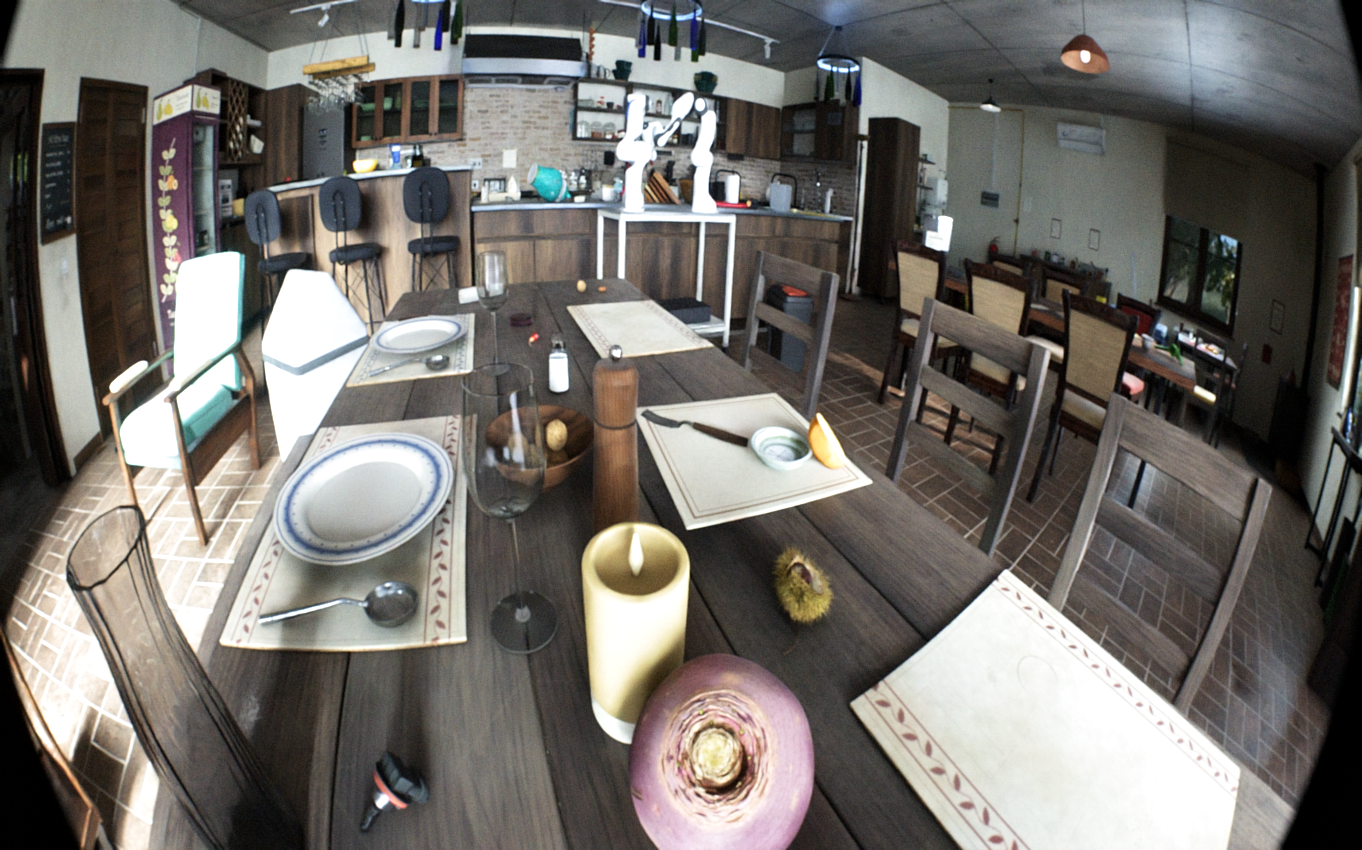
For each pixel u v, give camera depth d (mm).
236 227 3020
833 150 5992
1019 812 185
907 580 434
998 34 3467
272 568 325
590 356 998
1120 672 244
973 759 238
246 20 2666
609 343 1065
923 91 6275
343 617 313
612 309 1338
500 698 299
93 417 999
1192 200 2782
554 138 5958
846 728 292
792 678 339
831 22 4625
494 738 268
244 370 1537
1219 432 1731
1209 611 811
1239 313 2184
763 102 7240
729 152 6800
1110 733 198
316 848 142
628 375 431
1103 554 1410
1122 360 1375
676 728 213
